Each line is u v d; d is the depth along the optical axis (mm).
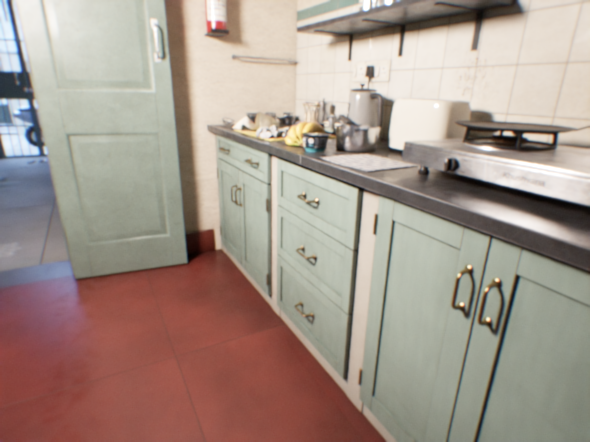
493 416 788
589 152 908
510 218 679
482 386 791
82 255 2054
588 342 605
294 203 1454
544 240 611
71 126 1838
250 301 1924
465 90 1359
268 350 1567
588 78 1025
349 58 1902
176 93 2104
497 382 767
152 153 2025
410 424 1032
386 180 946
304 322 1537
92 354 1516
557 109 1103
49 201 3460
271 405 1295
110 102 1868
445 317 863
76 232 2004
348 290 1196
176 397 1317
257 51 2247
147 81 1908
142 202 2088
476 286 767
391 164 1143
